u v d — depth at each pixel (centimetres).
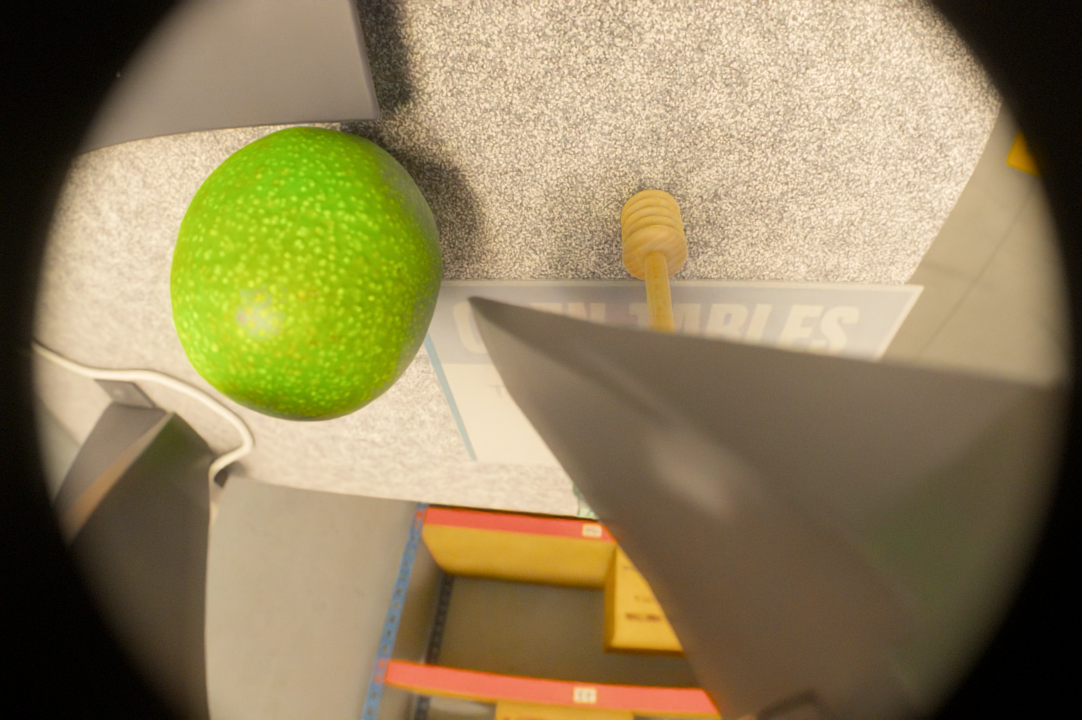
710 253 16.7
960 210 101.5
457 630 165.2
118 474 5.7
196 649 5.9
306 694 82.2
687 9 11.0
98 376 26.4
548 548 141.7
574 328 5.9
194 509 7.0
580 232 16.6
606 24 11.5
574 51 12.1
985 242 106.7
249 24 9.0
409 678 107.7
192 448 7.6
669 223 13.8
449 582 175.5
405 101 13.5
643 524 5.3
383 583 122.4
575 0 11.1
